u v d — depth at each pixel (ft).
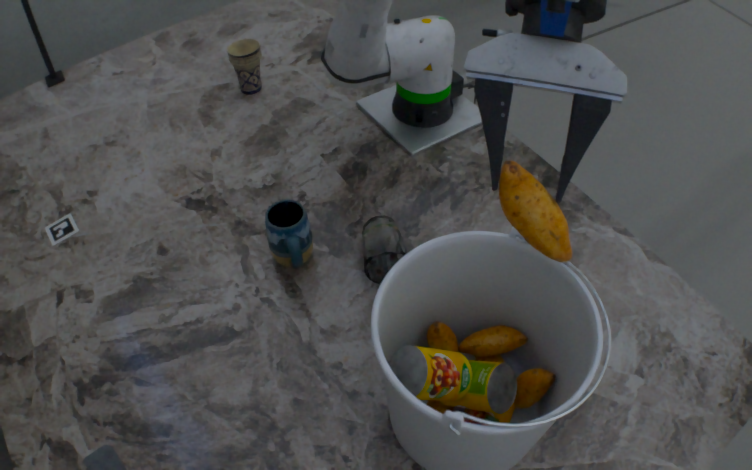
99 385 3.279
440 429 2.348
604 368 2.316
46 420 3.114
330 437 3.103
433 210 4.161
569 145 1.770
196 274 3.816
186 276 3.805
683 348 3.402
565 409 2.219
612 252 3.902
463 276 3.024
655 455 2.971
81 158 4.593
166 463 2.986
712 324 3.504
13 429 3.061
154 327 3.550
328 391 3.282
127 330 3.533
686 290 3.683
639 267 3.815
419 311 3.098
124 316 3.600
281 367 3.380
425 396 2.632
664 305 3.612
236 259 3.895
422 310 3.112
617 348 3.422
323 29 5.775
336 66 4.000
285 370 3.367
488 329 3.180
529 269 2.862
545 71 1.761
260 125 4.793
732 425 3.047
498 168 1.830
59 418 3.127
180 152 4.599
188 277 3.800
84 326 3.546
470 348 3.172
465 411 3.009
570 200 4.217
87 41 7.872
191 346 3.466
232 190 4.311
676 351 3.391
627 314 3.577
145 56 5.569
